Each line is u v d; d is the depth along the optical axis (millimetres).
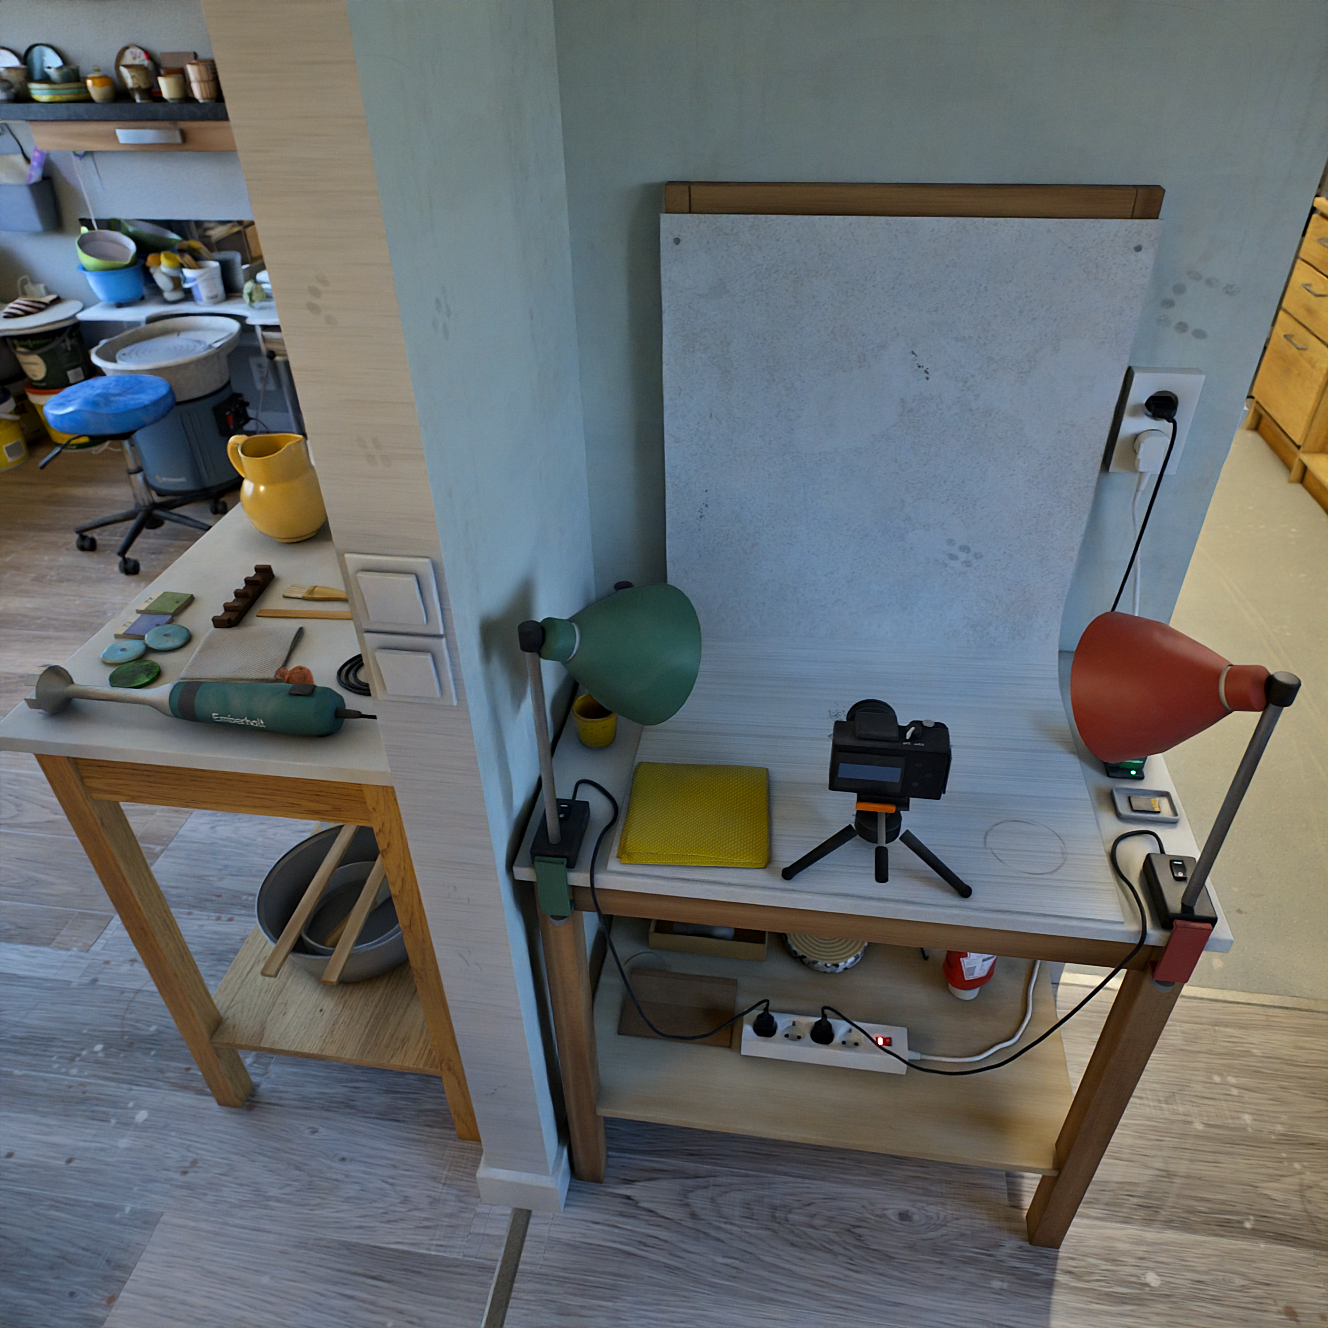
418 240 772
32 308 3699
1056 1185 1396
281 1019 1622
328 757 1145
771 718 1340
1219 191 1094
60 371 3840
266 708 1144
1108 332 1165
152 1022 1853
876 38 1058
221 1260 1511
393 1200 1579
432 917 1181
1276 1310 1429
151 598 1425
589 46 1102
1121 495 1315
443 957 1225
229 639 1331
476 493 951
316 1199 1583
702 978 1645
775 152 1137
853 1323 1426
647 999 1614
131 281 3692
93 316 3664
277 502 1497
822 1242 1516
